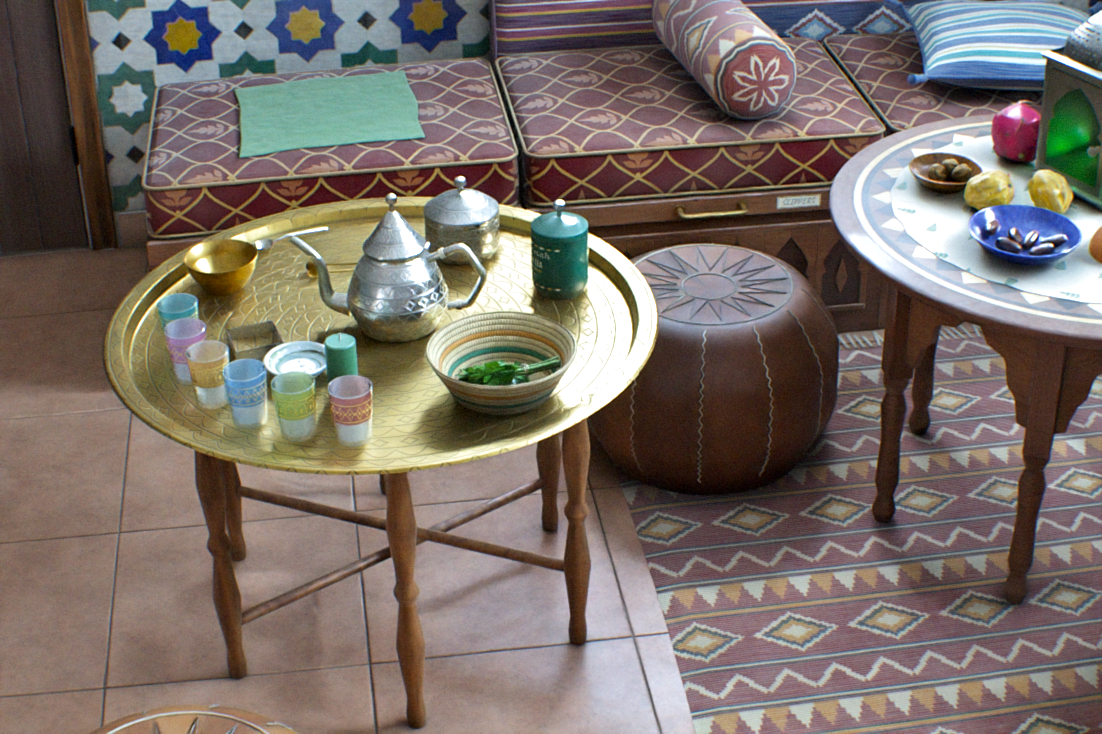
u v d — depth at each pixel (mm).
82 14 3635
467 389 2338
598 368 2487
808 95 3448
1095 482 3059
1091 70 2646
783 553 2910
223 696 2643
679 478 3021
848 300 3495
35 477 3151
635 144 3278
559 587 2857
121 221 3892
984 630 2726
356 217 2897
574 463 2552
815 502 3031
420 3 3742
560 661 2701
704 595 2822
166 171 3214
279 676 2681
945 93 3453
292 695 2644
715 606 2798
